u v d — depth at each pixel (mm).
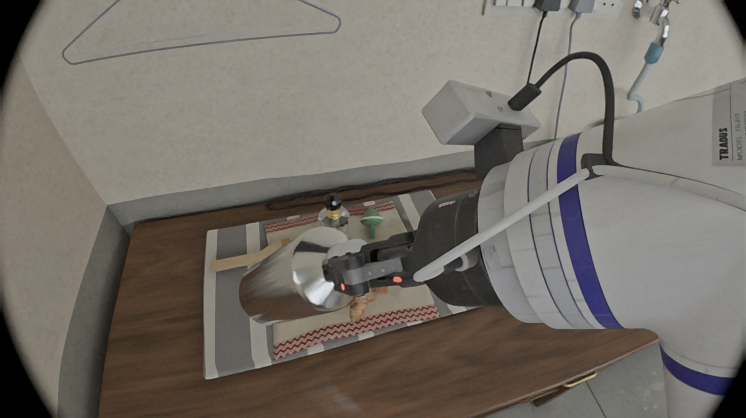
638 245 116
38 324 437
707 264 101
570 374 566
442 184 882
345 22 584
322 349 580
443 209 207
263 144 719
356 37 608
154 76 556
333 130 740
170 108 606
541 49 725
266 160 750
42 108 520
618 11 686
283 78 627
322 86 660
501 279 161
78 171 622
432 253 200
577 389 1266
